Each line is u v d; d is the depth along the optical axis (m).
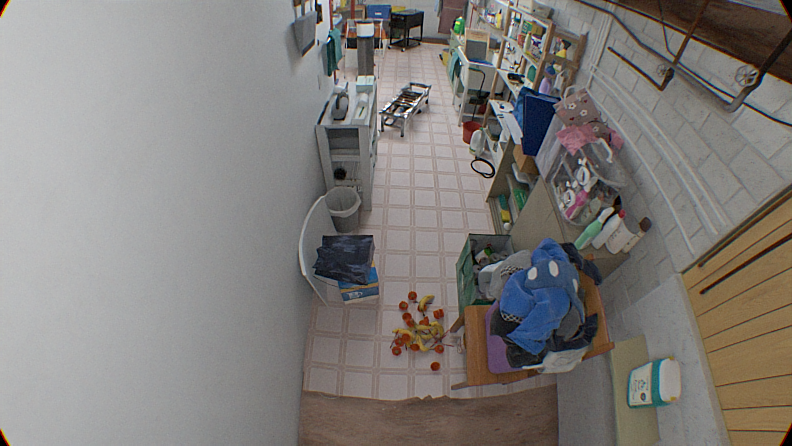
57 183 0.187
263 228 1.088
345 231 2.194
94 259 0.269
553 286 0.870
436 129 3.102
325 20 1.530
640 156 0.967
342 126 1.687
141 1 0.246
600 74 1.204
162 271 0.477
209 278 0.688
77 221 0.232
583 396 1.156
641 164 0.984
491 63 2.652
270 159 1.108
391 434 1.341
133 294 0.369
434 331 1.728
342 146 1.951
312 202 1.821
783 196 0.264
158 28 0.321
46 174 0.166
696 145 0.598
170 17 0.341
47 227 0.173
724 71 0.389
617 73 1.041
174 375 0.452
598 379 1.074
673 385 0.488
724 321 0.434
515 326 0.905
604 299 1.259
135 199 0.384
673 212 0.754
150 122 0.395
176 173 0.521
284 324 1.313
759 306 0.315
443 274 2.028
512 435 1.295
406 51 4.809
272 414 1.005
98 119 0.250
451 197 2.478
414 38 5.450
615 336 1.039
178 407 0.428
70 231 0.217
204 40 0.496
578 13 1.228
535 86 1.636
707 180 0.560
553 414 1.349
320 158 1.941
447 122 3.207
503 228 2.196
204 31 0.481
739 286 0.399
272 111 1.056
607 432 0.829
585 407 1.097
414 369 1.611
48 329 0.158
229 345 0.762
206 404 0.553
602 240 1.039
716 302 0.486
